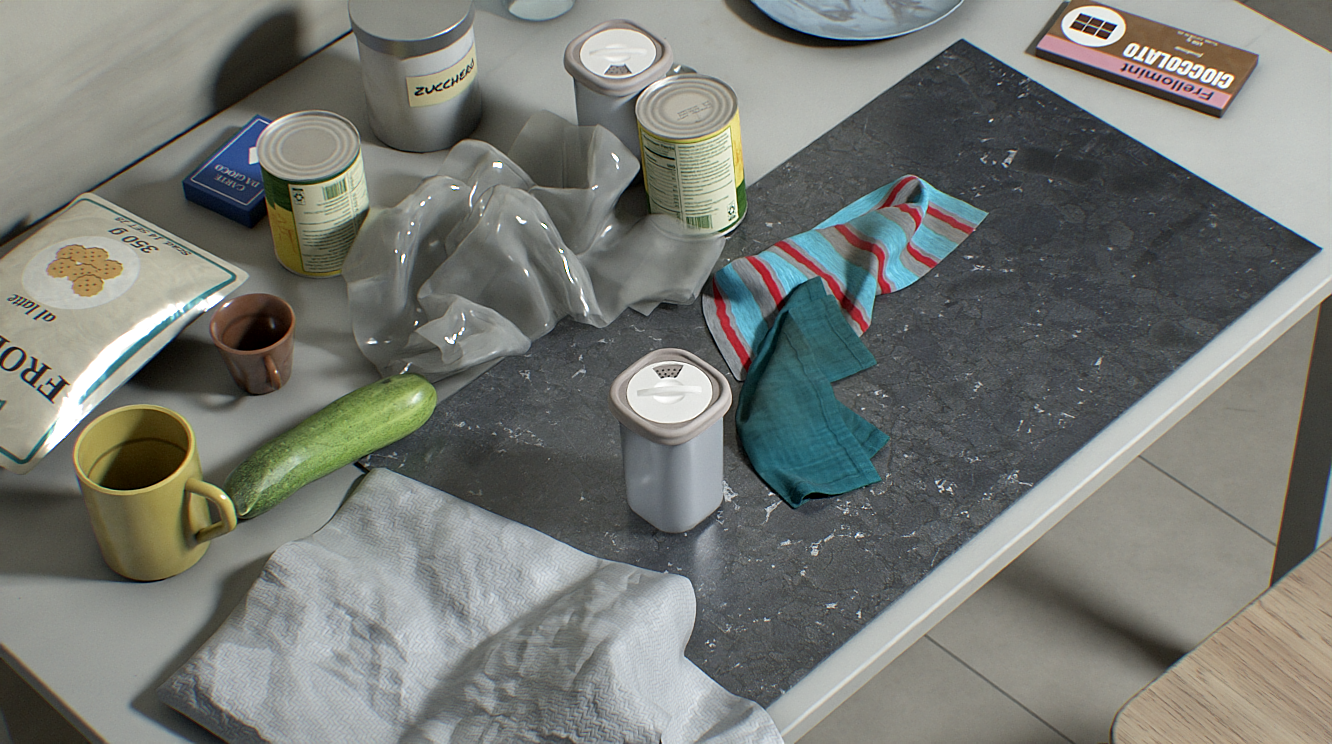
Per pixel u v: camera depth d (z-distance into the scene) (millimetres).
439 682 1886
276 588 1914
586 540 1965
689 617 1870
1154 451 2994
